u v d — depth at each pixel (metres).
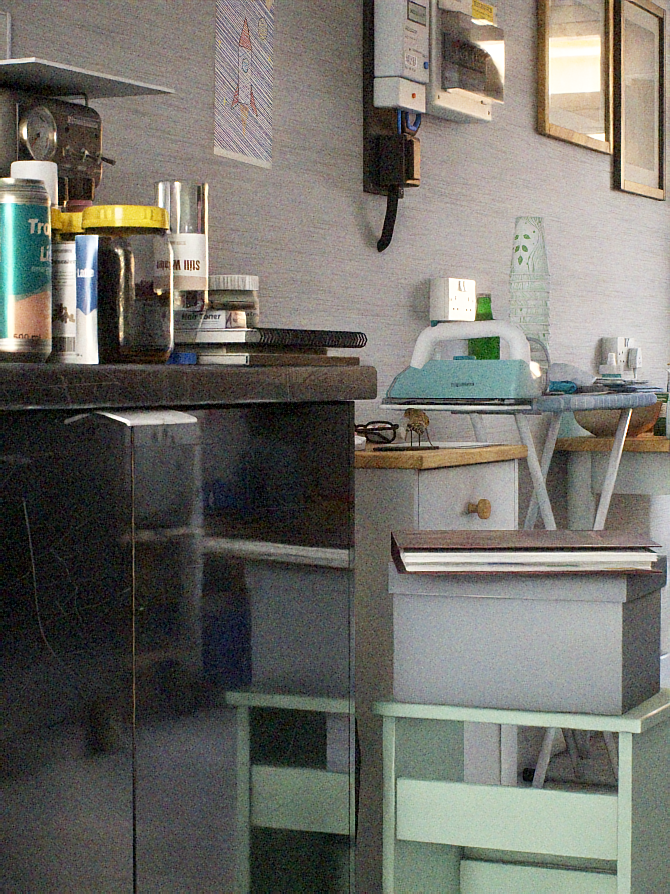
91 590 1.945
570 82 5.033
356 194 3.927
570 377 4.370
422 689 2.694
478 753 3.431
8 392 1.780
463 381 3.694
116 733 1.989
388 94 3.946
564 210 5.030
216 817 2.176
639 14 5.550
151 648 2.048
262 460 2.261
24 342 1.911
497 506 3.495
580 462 4.908
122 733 2.000
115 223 2.076
